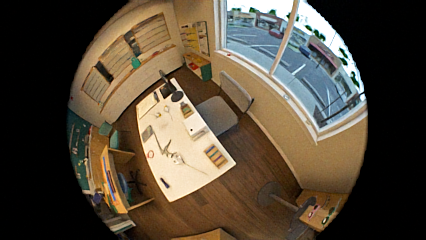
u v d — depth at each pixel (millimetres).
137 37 663
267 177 1060
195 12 525
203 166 516
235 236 594
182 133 603
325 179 314
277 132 1043
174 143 576
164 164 518
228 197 986
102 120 1128
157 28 818
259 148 1249
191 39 1207
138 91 1641
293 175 996
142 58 1251
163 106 704
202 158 536
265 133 1311
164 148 553
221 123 936
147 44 1027
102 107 872
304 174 739
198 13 530
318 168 464
